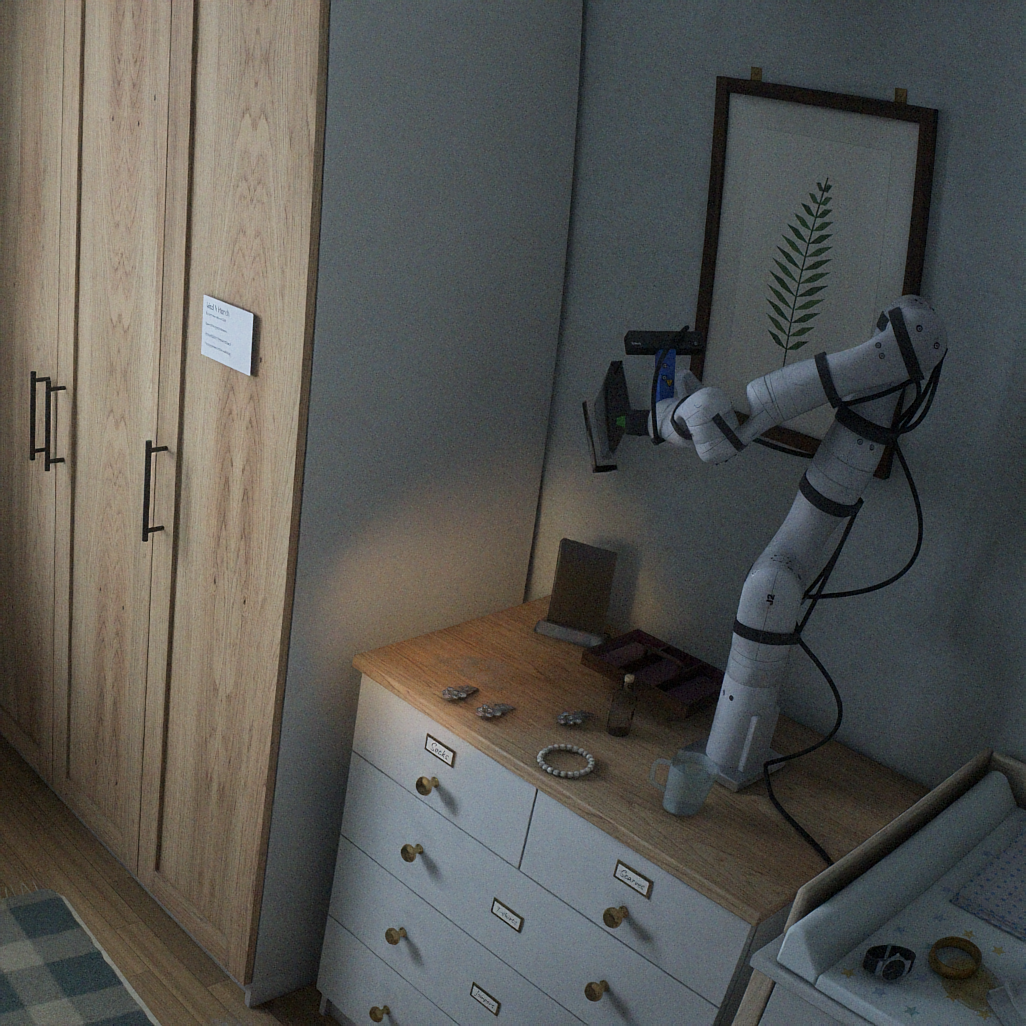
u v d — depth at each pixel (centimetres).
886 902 133.0
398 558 231.7
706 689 196.3
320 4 197.9
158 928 272.2
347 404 217.7
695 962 156.6
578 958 177.3
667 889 161.9
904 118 168.5
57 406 290.9
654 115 214.8
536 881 185.7
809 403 163.0
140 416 259.1
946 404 168.1
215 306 231.9
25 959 259.9
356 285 212.8
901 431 157.8
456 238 220.8
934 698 170.2
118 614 276.9
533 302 233.2
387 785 218.0
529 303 232.7
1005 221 156.6
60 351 287.0
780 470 197.4
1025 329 155.0
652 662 205.7
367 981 225.6
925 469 172.0
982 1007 112.4
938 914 130.7
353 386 217.4
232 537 235.5
